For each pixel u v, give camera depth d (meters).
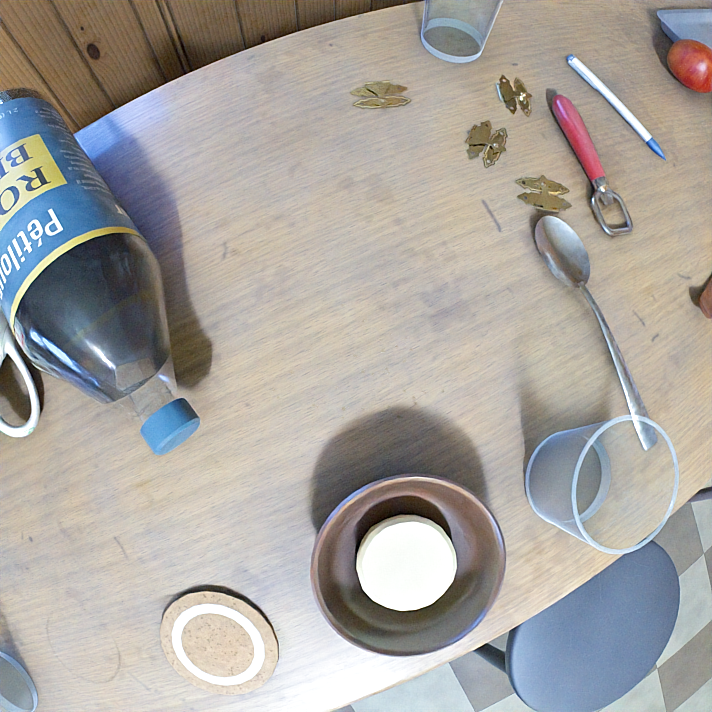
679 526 1.185
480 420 0.326
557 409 0.328
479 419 0.326
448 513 0.301
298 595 0.306
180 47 1.143
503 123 0.367
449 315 0.338
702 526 1.182
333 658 0.297
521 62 0.382
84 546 0.308
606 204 0.348
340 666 0.296
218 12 1.077
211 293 0.340
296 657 0.297
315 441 0.323
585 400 0.329
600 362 0.334
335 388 0.329
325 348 0.334
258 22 1.186
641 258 0.349
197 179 0.355
